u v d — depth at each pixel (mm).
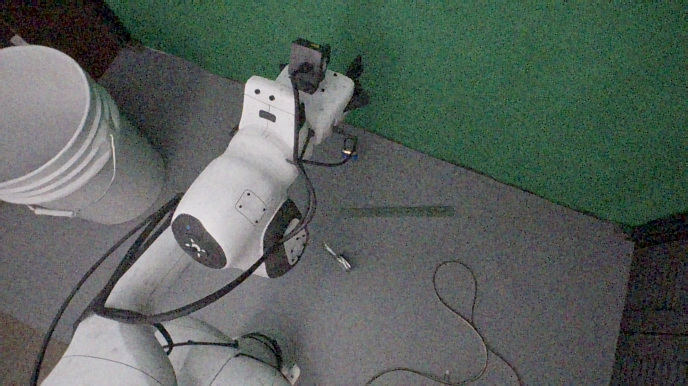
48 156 958
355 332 915
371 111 996
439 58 714
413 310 931
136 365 309
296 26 796
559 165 871
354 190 1033
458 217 1007
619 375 1185
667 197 816
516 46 621
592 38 555
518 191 1030
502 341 907
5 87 799
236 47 977
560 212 1011
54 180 707
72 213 826
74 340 337
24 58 767
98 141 736
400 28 691
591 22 535
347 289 948
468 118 848
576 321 922
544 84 673
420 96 845
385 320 923
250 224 381
